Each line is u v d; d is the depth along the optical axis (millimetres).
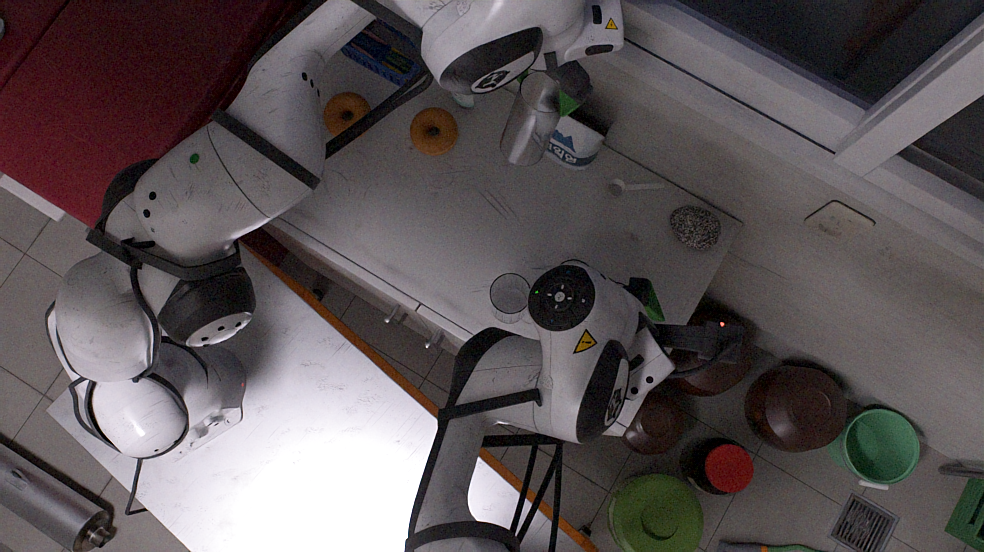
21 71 1386
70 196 1342
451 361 2153
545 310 734
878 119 988
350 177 1470
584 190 1463
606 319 742
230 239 754
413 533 708
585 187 1464
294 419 1375
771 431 1934
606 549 2058
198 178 701
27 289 2199
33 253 2218
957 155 1089
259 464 1361
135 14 1405
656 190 1462
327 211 1458
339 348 1398
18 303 2191
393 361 2154
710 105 1137
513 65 732
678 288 1426
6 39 1397
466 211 1456
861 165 1082
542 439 817
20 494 1946
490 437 827
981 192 1110
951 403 1709
